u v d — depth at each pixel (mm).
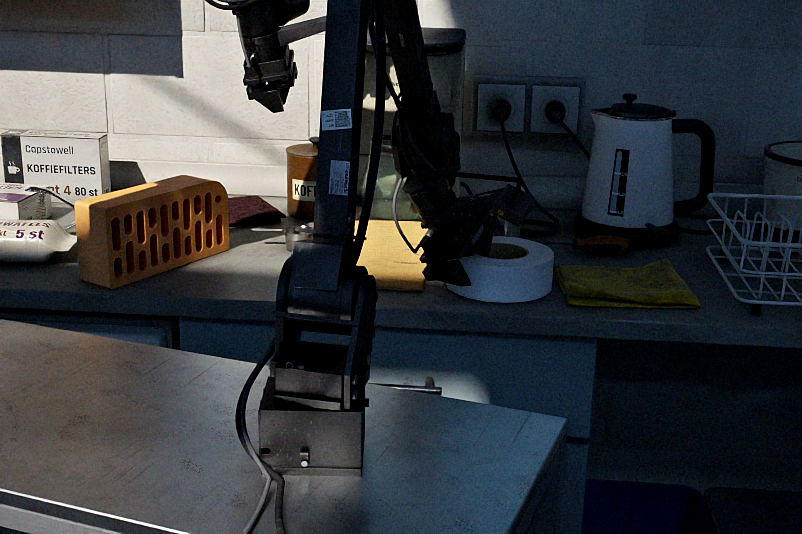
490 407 1168
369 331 1031
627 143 1769
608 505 2074
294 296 1017
